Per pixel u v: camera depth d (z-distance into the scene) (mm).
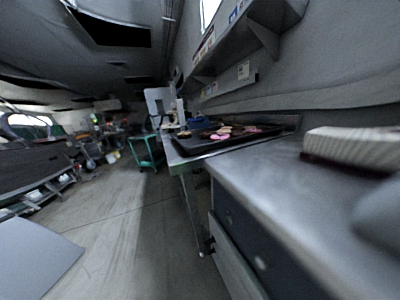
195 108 1890
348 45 297
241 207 190
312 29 348
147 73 3378
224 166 223
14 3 1211
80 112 6326
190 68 1620
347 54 300
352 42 292
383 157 116
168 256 675
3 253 429
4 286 439
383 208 61
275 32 422
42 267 501
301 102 447
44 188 1268
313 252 66
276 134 474
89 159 2011
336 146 153
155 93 2736
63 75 2342
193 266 609
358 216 72
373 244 66
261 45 530
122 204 1204
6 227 431
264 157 245
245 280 202
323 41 333
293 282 105
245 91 791
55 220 964
